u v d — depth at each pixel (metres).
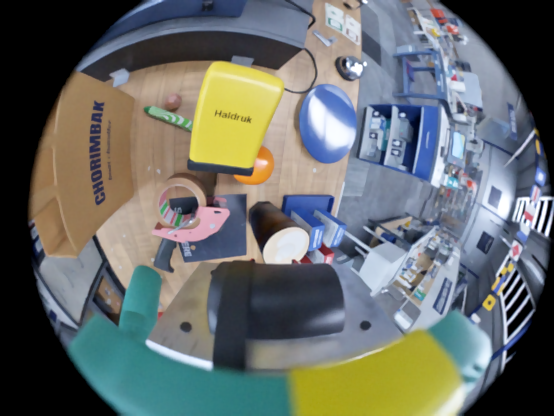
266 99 0.094
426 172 0.882
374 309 0.067
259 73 0.080
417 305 1.430
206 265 0.102
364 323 0.057
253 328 0.050
